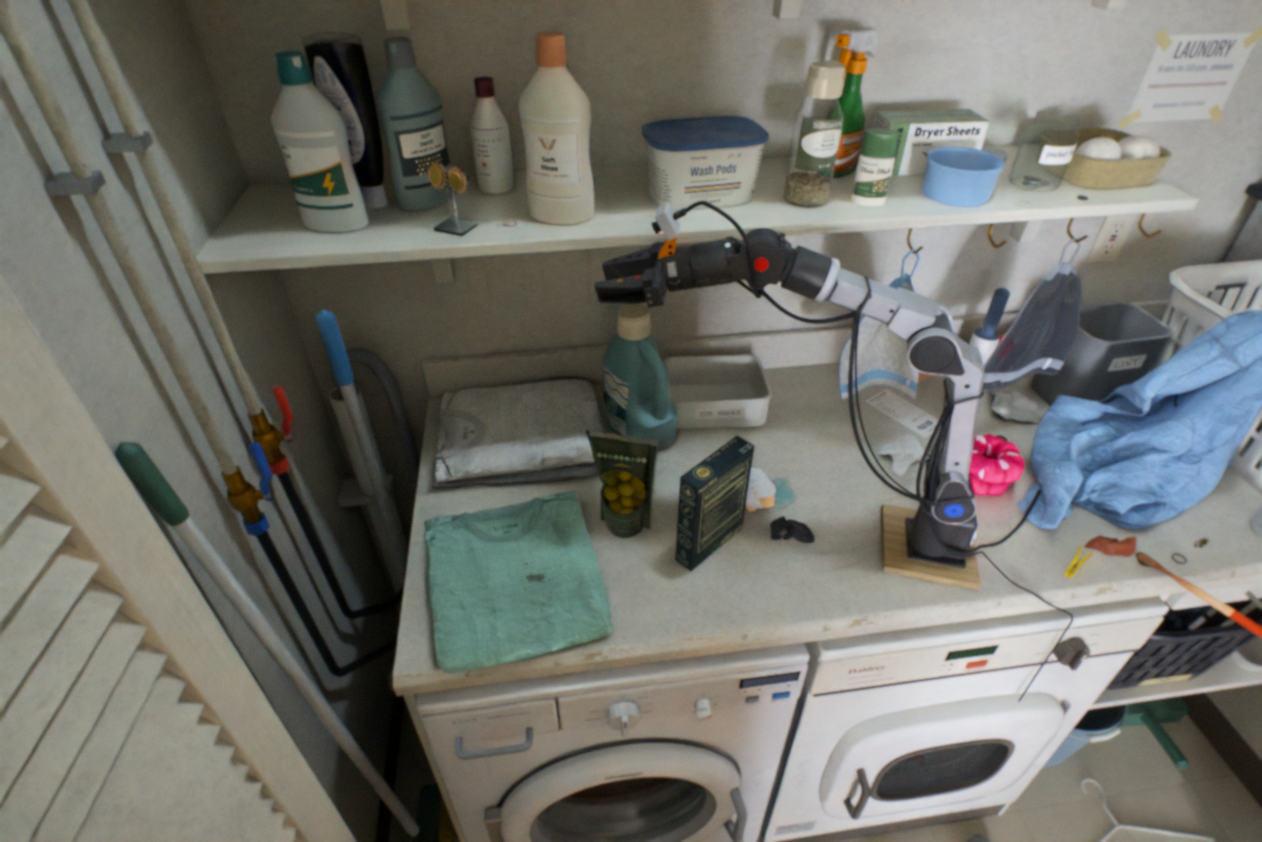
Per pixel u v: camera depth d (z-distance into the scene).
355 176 1.015
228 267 0.977
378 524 1.584
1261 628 1.041
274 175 1.193
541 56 0.931
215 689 0.525
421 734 1.120
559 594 1.084
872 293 0.900
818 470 1.325
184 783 0.495
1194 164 1.436
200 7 1.032
